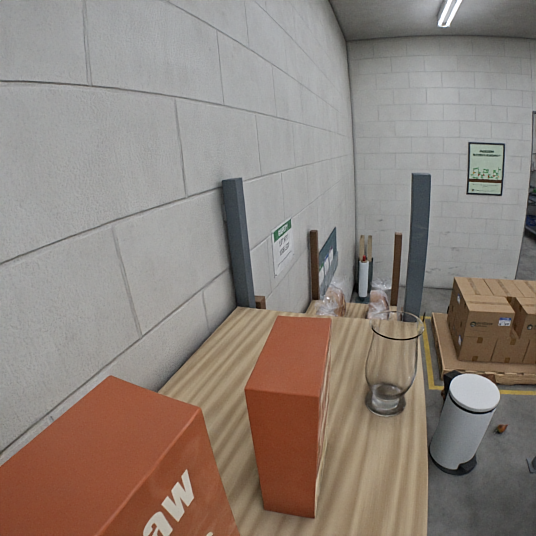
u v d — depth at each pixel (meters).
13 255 0.295
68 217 0.364
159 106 0.506
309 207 1.575
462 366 2.277
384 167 3.684
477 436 1.417
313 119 1.617
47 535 0.068
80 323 0.388
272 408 0.235
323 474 0.345
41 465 0.095
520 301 2.174
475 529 1.150
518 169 3.011
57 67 0.313
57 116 0.328
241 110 0.807
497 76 2.737
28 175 0.304
